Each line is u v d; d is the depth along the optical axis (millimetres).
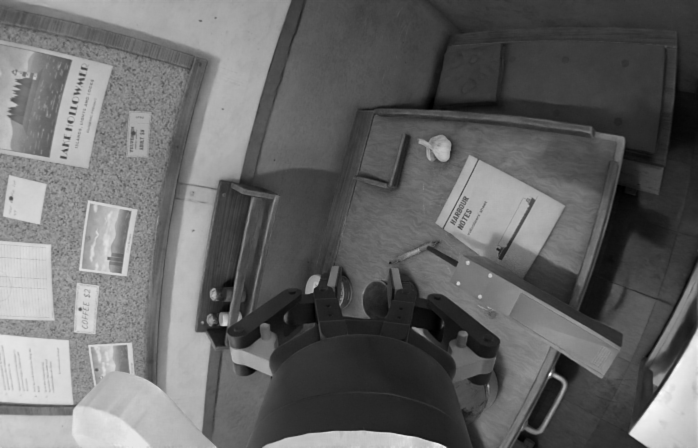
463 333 154
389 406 79
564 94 708
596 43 637
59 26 398
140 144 571
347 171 887
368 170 826
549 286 478
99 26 458
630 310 872
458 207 621
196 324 750
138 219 607
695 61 590
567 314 364
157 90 562
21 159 427
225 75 648
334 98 834
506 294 421
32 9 363
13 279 455
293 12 689
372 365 94
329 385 87
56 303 525
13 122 399
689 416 355
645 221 865
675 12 483
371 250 789
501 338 528
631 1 541
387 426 72
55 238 503
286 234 861
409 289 203
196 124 643
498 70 827
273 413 85
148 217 620
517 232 527
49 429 545
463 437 81
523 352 494
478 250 580
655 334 794
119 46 482
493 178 570
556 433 980
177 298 715
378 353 100
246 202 753
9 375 464
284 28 690
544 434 1014
